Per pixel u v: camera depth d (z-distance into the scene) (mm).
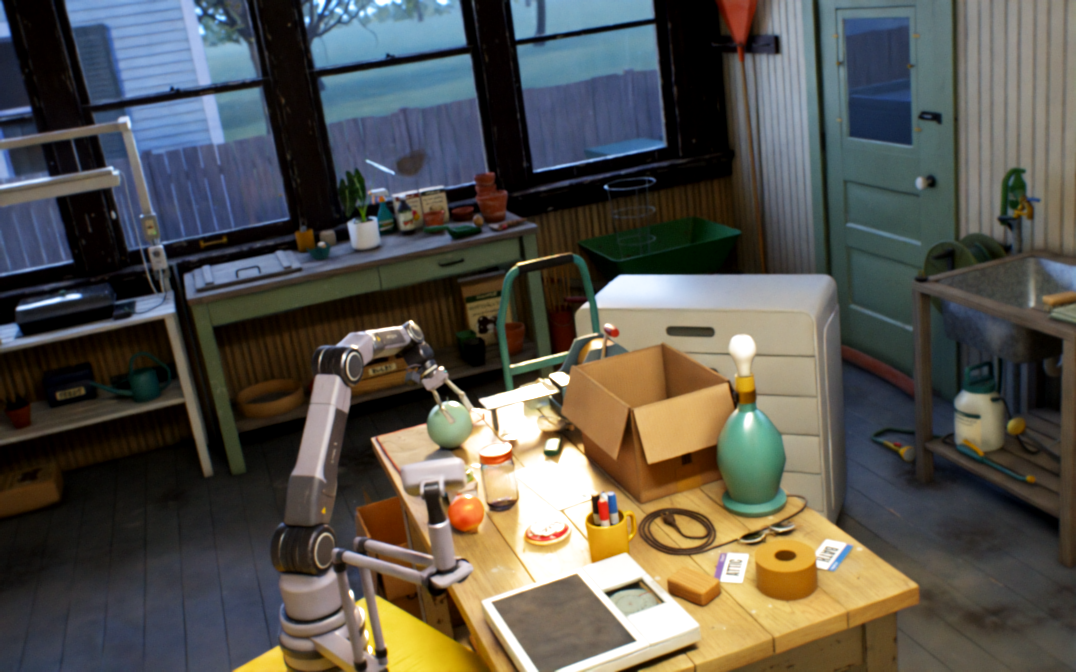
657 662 1765
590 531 2045
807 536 2079
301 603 1950
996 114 3928
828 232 5155
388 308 5468
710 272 6053
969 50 3986
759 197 5699
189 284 4777
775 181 5511
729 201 5980
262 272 4724
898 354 4838
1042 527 3513
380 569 1642
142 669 3427
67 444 5099
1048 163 3749
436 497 1511
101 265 4950
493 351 5355
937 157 4292
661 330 3492
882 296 4864
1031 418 3907
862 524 3682
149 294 5036
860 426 4422
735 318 3367
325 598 1959
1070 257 3707
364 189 4932
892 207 4649
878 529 3637
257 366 5314
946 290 3549
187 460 5048
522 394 2789
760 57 5379
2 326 4746
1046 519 3556
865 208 4837
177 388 4841
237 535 4237
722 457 2172
